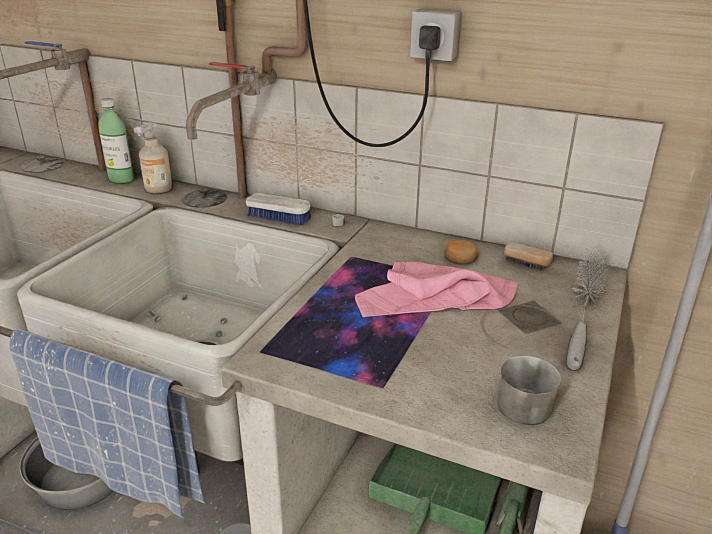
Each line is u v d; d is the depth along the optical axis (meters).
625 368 1.389
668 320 1.300
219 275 1.543
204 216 1.484
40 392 1.113
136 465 1.096
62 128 1.749
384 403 0.928
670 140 1.148
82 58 1.582
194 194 1.581
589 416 0.908
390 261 1.301
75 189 1.622
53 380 1.078
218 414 1.092
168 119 1.586
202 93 1.509
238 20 1.393
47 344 1.062
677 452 1.429
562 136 1.214
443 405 0.926
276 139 1.480
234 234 1.463
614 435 1.477
